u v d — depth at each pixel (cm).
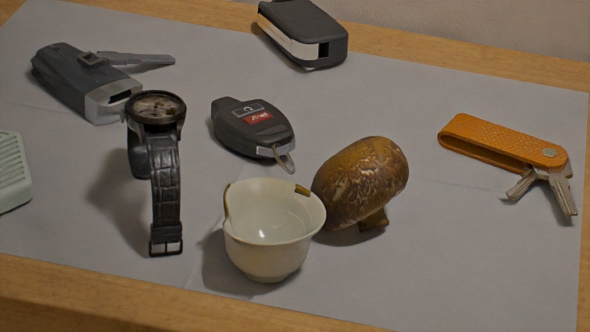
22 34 98.0
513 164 88.3
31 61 92.0
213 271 75.5
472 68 100.5
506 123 93.6
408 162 87.8
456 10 104.5
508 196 84.2
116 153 85.2
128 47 97.9
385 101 94.7
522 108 95.8
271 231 77.1
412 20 105.3
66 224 78.0
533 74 100.6
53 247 76.0
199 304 72.9
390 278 76.6
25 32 98.3
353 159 78.1
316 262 77.2
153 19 102.2
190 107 91.2
